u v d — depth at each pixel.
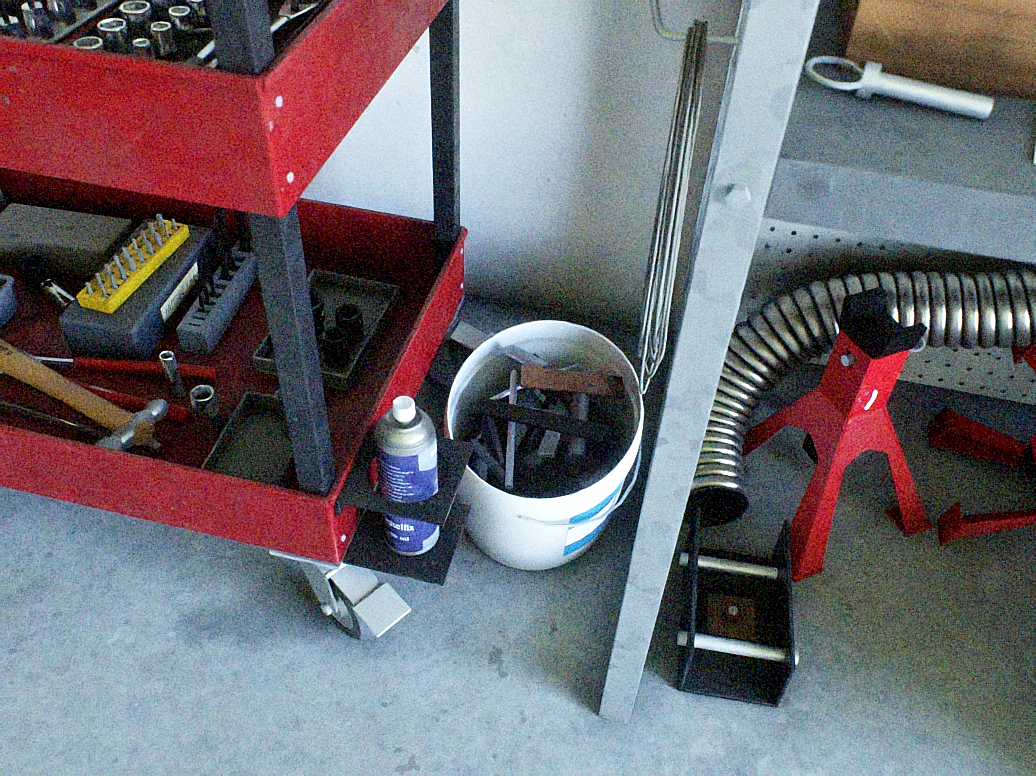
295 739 0.887
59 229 1.133
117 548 1.031
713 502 1.092
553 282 1.324
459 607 0.997
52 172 0.622
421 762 0.876
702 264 0.533
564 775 0.874
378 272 1.170
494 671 0.946
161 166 0.597
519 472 1.032
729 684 0.942
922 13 0.519
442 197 1.039
